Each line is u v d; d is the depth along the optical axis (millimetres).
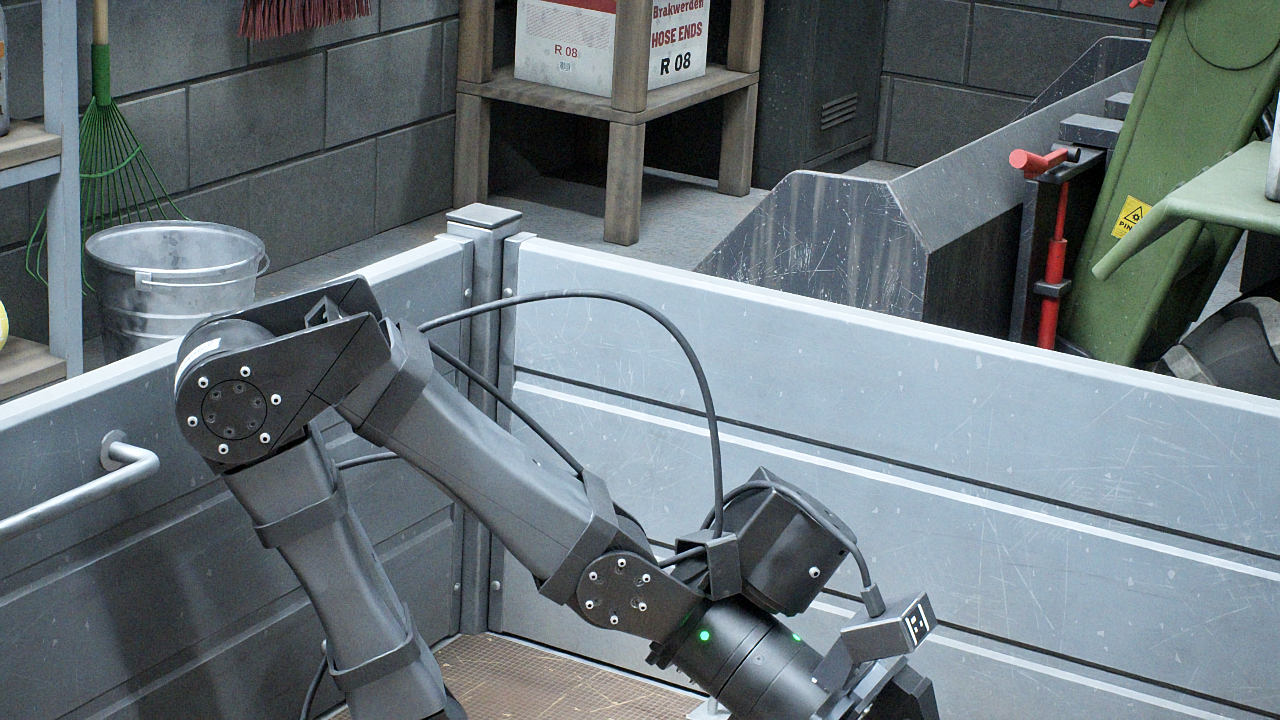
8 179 3438
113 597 1532
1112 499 1631
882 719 1507
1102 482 1631
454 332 1821
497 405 1865
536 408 1848
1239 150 3065
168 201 4311
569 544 1430
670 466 1801
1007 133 3435
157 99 4220
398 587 1828
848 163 5602
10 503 1430
